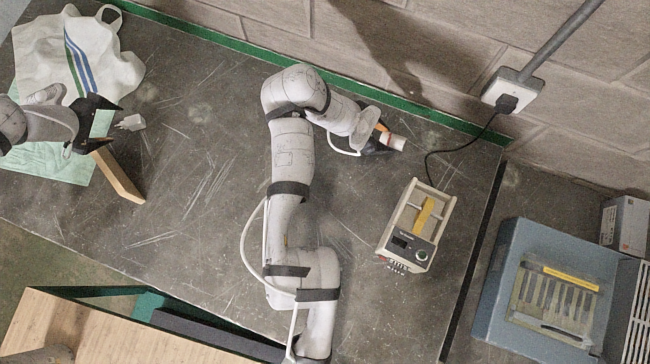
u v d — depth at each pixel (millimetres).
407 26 770
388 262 905
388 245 865
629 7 547
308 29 908
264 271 566
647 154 842
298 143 596
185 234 997
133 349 969
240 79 1100
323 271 548
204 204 1015
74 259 1838
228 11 972
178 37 1134
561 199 1070
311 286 539
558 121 862
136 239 995
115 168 981
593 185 1066
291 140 596
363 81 1034
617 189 1031
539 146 986
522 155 1063
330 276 550
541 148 991
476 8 662
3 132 592
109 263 981
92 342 973
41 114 680
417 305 950
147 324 1008
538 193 1075
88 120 830
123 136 1062
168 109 1080
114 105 921
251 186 1025
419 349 926
